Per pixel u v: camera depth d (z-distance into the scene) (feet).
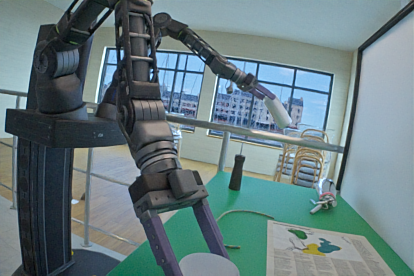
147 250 1.396
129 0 1.325
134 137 1.238
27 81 14.527
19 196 2.655
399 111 2.118
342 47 15.485
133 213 7.615
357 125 3.324
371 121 2.825
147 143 1.202
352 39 13.655
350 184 3.191
